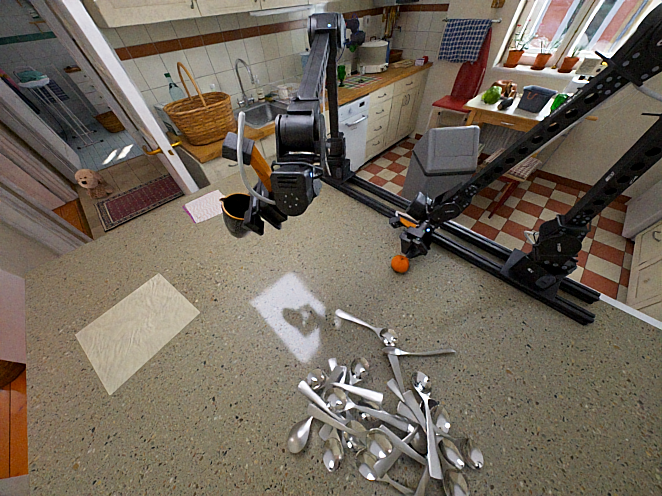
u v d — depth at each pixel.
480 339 0.567
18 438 1.155
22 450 1.122
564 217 0.510
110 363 0.575
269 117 1.885
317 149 0.338
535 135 0.419
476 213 2.080
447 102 2.323
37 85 2.814
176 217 0.953
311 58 0.441
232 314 0.648
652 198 1.716
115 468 0.444
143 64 1.295
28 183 2.251
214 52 1.500
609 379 0.497
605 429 0.443
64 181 2.639
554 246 0.523
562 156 2.169
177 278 0.743
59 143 2.932
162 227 0.915
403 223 0.747
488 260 0.688
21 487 0.595
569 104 0.370
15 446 1.134
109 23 0.959
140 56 1.270
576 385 0.493
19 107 2.500
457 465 0.417
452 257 0.739
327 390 0.486
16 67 3.135
